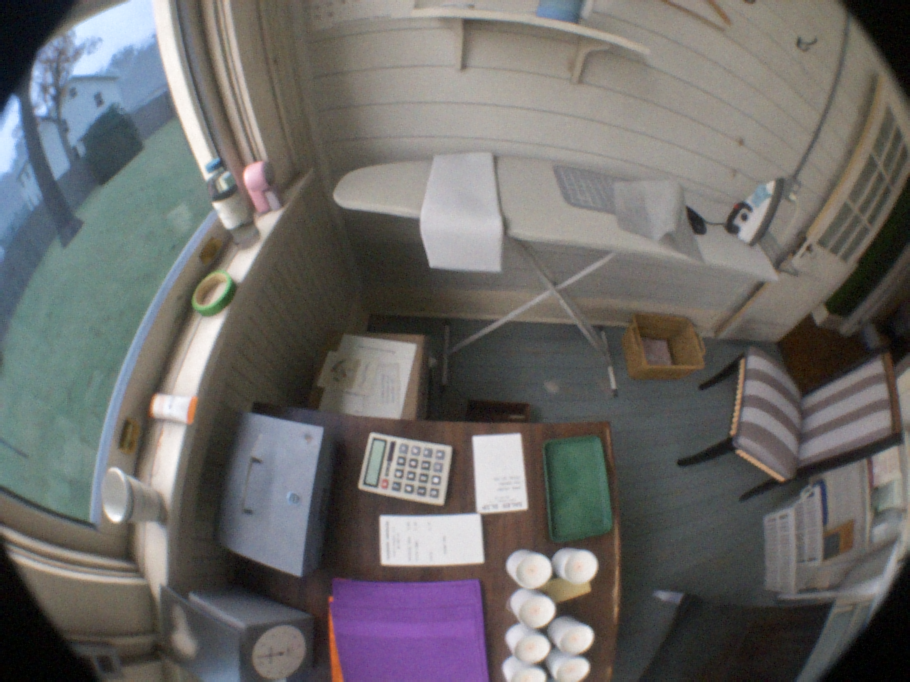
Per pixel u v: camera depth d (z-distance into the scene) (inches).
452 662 12.01
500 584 15.81
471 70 25.68
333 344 33.26
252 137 20.06
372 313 62.13
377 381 31.09
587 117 29.11
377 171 29.35
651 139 29.78
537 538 17.61
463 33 21.99
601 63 23.04
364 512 18.22
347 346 33.20
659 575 34.88
